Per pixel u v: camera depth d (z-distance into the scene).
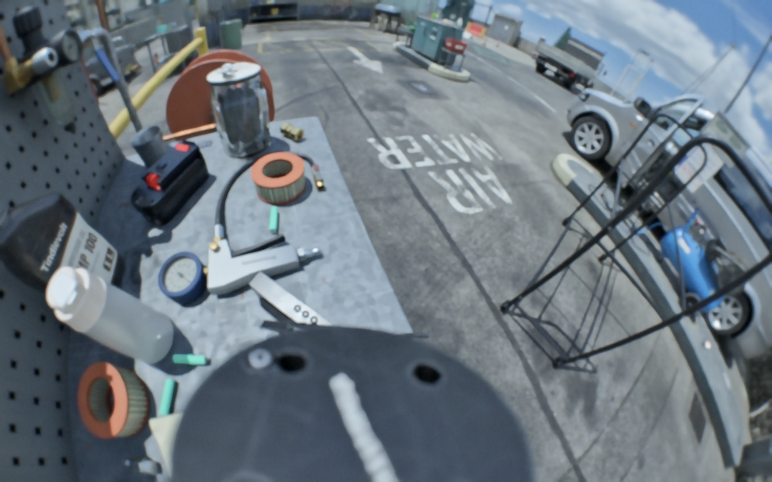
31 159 0.112
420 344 0.056
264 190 0.353
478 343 1.133
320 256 0.334
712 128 0.830
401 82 3.197
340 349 0.050
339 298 0.302
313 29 5.607
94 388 0.123
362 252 0.351
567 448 0.786
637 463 0.649
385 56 4.146
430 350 0.054
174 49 2.911
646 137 1.738
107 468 0.085
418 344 0.056
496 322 1.220
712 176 1.307
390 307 0.307
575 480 0.658
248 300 0.275
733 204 1.096
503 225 1.697
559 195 2.145
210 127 0.511
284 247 0.305
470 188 1.886
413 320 1.163
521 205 1.893
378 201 1.614
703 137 0.301
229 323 0.251
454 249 1.480
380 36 5.800
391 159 1.928
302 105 2.302
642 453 0.687
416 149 2.088
